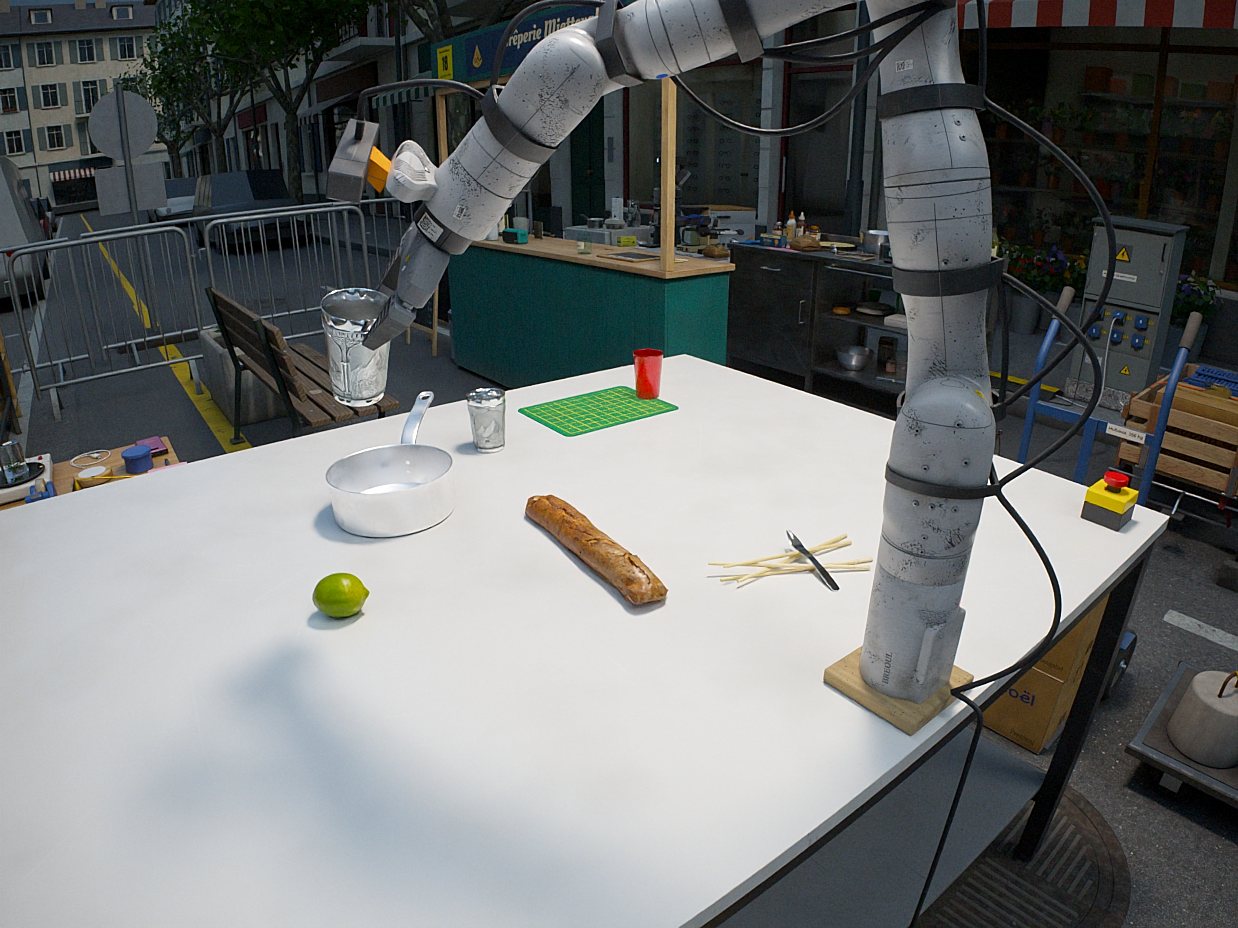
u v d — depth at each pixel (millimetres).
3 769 627
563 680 817
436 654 855
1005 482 648
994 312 4001
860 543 1103
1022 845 1501
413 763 694
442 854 596
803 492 1269
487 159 630
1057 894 1417
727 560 1060
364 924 527
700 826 630
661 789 671
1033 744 1815
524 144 615
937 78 585
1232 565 2477
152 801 620
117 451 1856
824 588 990
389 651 858
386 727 739
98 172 5495
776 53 584
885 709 747
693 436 1513
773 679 818
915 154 583
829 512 1199
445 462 1233
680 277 3329
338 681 804
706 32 563
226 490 1266
